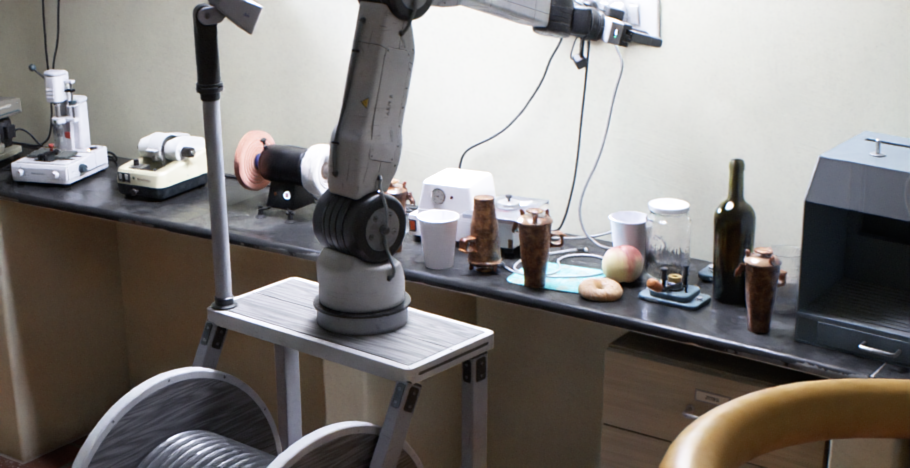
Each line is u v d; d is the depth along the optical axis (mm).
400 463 2688
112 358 4502
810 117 2783
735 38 2838
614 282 2904
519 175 3344
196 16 2673
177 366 4407
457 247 3259
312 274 3906
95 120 4279
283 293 2968
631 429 2913
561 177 3266
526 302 2946
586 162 3205
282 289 2991
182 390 2852
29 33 4343
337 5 3529
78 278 4322
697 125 2976
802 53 2744
